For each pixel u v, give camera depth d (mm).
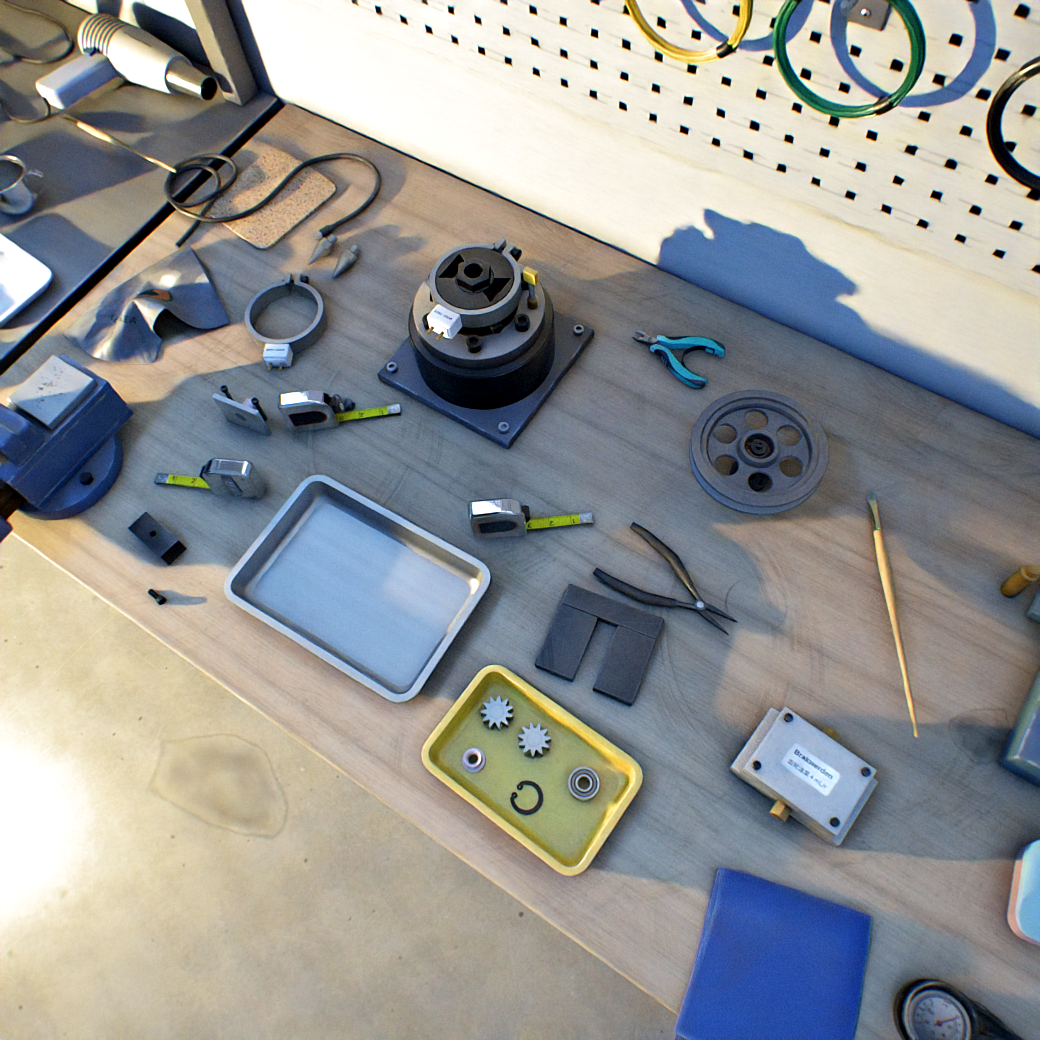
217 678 999
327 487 1073
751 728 937
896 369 1118
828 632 978
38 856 1745
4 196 1289
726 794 910
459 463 1102
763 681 959
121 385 1188
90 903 1701
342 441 1127
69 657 1926
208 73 1459
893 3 708
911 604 986
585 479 1081
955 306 990
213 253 1283
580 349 1153
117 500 1110
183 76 1373
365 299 1227
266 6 1266
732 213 1070
